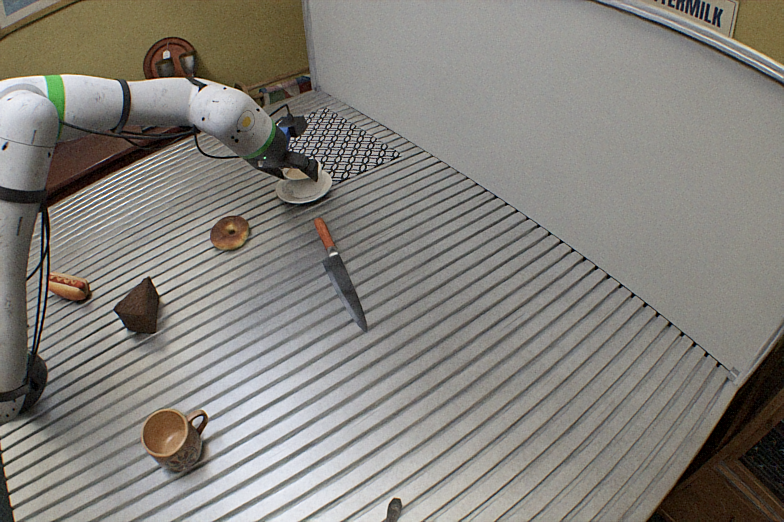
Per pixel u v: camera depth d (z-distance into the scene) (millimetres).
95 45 1432
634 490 607
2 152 438
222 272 977
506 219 1065
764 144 519
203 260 1007
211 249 1031
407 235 1036
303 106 1529
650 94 658
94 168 1339
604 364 778
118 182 1277
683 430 667
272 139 916
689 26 518
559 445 678
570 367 780
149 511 608
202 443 706
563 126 855
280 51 1977
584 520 586
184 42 1661
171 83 810
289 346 837
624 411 708
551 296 897
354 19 1239
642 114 692
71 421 712
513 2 788
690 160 652
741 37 848
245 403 754
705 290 729
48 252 632
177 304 916
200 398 760
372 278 963
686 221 711
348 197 1142
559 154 899
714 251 682
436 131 1201
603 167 820
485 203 1121
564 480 636
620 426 689
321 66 1533
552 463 658
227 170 1265
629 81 680
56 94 595
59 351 829
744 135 543
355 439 713
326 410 745
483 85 979
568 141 863
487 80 961
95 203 1208
